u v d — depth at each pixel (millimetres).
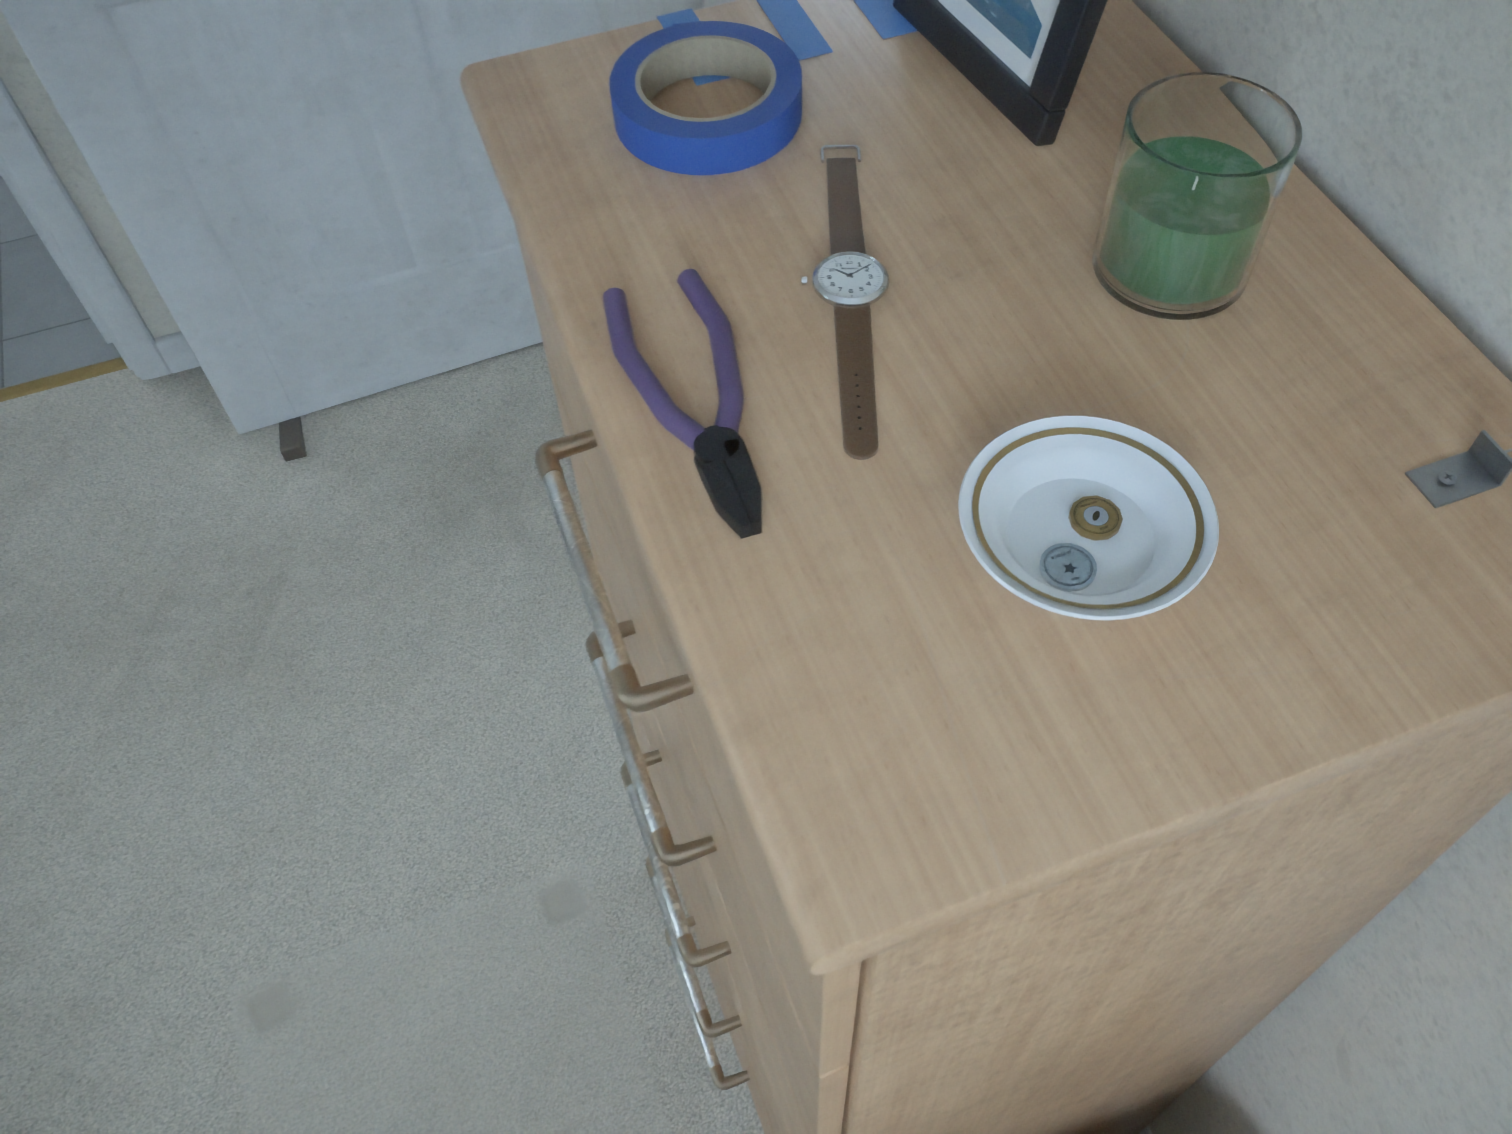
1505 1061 797
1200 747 500
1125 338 631
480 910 1727
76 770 1872
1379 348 621
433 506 2139
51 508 2164
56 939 1723
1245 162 621
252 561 2085
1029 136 717
